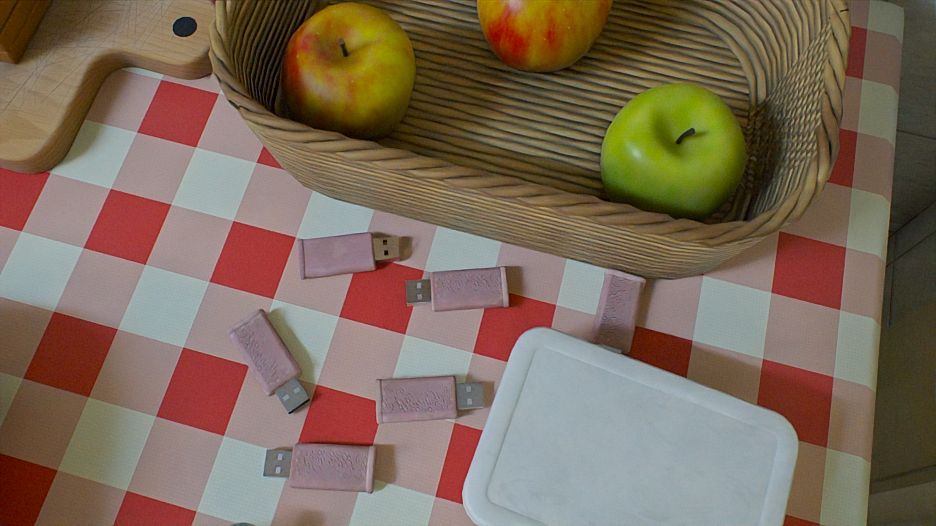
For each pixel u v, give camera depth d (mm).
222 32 367
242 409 384
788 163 379
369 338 397
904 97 593
